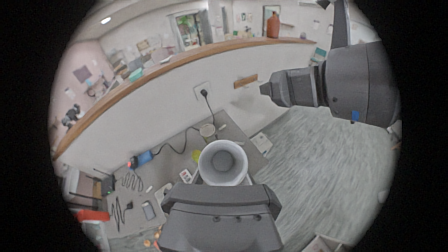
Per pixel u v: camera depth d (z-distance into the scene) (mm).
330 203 722
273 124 1551
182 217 55
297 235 623
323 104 98
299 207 817
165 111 486
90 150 298
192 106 565
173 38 3849
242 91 701
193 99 538
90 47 1419
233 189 87
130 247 526
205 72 468
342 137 1205
